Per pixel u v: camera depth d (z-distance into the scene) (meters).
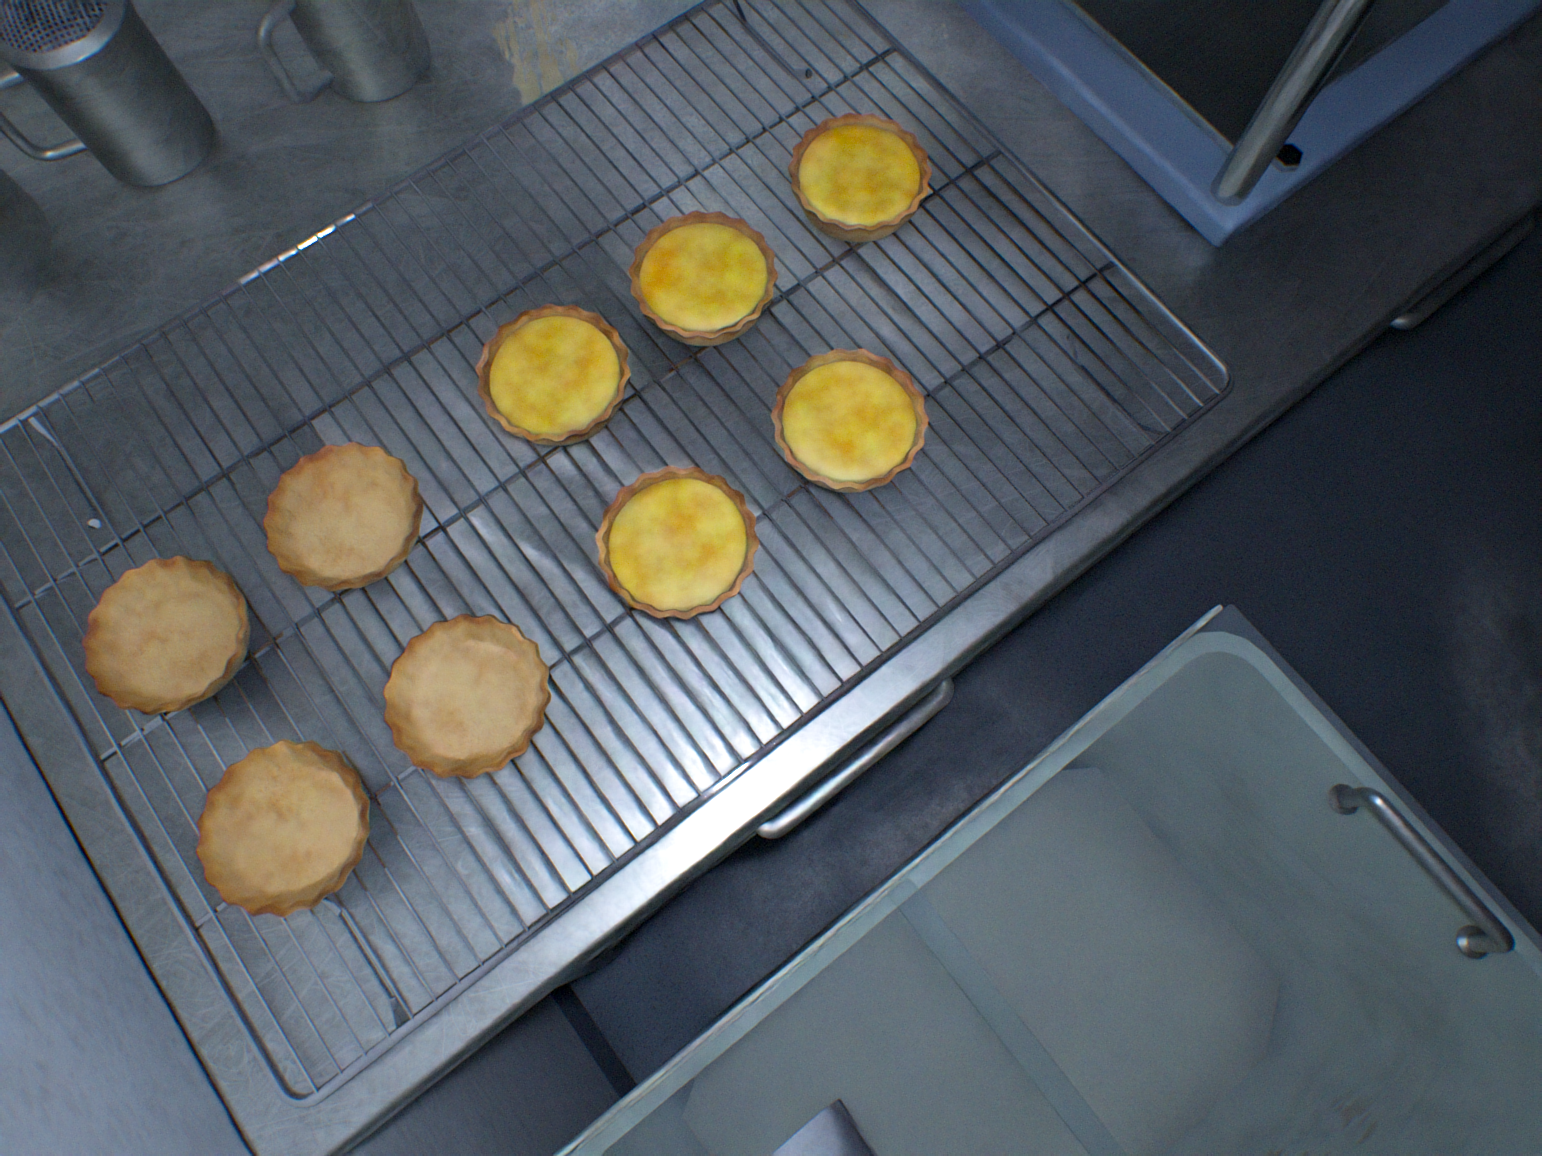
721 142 0.617
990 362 0.549
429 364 0.571
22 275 0.573
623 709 0.513
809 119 0.598
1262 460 1.537
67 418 0.561
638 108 0.624
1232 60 0.601
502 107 0.625
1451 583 1.479
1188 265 0.593
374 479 0.524
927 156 0.564
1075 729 0.703
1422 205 0.606
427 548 0.516
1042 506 0.547
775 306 0.583
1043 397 0.566
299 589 0.510
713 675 0.518
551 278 0.588
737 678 0.518
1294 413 1.561
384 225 0.599
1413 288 0.589
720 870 1.355
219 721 0.510
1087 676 1.436
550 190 0.607
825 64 0.635
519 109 0.624
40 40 0.512
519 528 0.542
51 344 0.575
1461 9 0.625
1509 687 1.433
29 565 0.535
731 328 0.531
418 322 0.579
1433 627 1.459
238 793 0.470
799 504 0.547
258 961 0.476
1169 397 0.567
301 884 0.463
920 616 0.528
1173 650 0.740
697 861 0.492
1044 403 0.565
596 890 0.487
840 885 1.350
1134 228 0.600
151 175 0.597
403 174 0.610
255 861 0.466
